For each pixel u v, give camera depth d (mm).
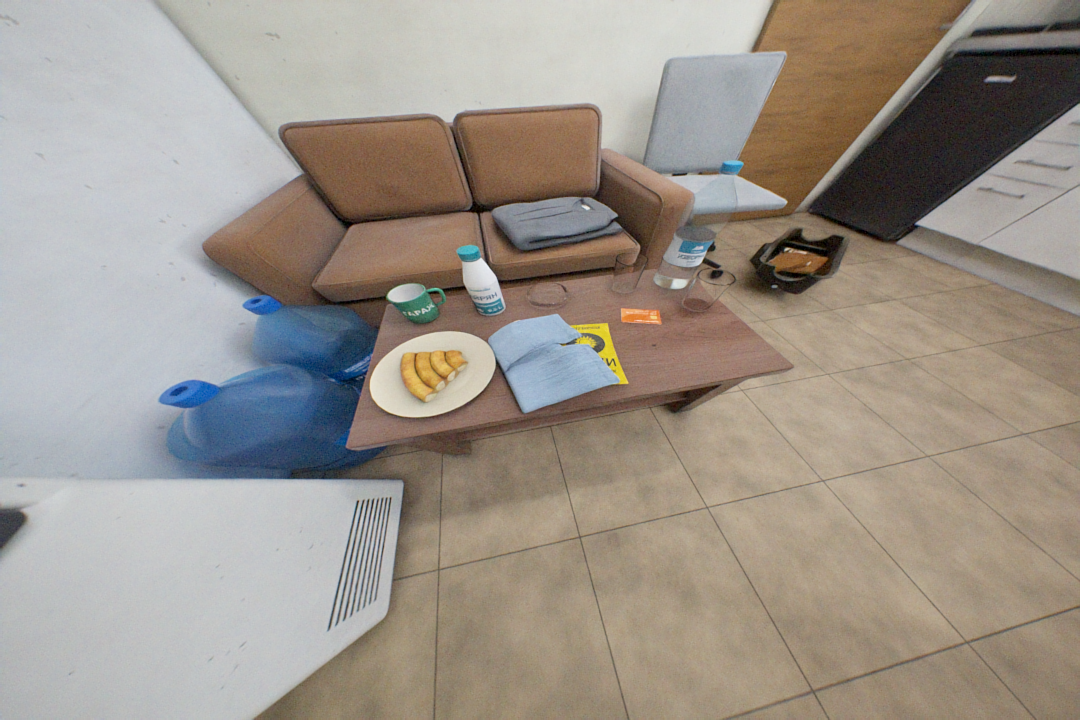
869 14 985
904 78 1197
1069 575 554
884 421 796
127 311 519
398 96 971
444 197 983
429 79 947
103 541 237
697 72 932
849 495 667
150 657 245
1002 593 540
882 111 1343
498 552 613
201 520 303
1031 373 893
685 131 1078
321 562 427
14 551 200
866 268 1353
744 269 1386
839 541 606
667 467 728
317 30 810
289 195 839
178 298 603
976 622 514
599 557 601
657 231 824
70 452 419
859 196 1542
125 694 228
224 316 687
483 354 523
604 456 754
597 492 692
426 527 652
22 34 481
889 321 1086
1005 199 1129
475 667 497
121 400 483
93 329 473
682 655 498
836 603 538
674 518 647
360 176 887
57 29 526
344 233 1028
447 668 497
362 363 790
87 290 477
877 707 451
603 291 672
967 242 1286
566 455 760
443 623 538
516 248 853
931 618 519
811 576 567
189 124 726
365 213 980
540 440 793
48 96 492
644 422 821
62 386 427
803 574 569
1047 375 886
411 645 519
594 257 851
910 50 1108
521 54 934
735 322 577
